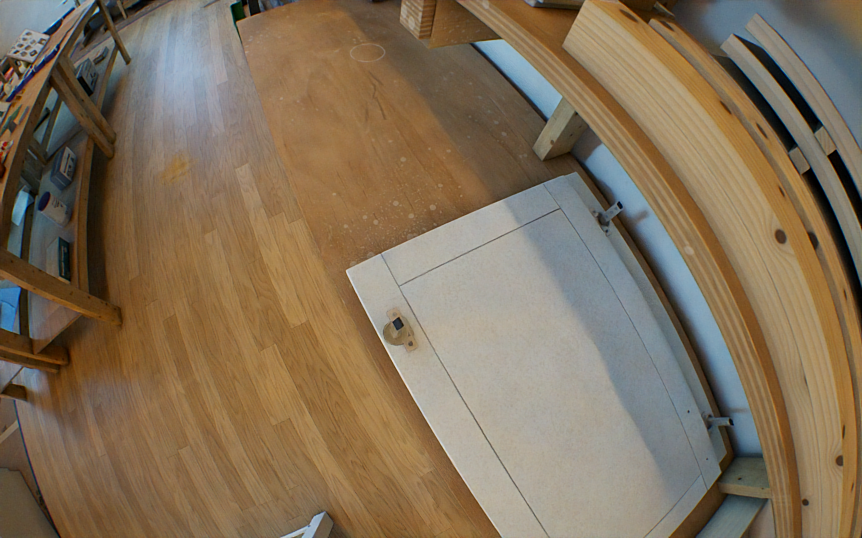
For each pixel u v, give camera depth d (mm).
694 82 116
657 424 471
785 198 106
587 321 505
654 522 414
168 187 1329
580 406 461
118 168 1299
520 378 461
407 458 1179
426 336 459
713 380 562
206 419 1071
